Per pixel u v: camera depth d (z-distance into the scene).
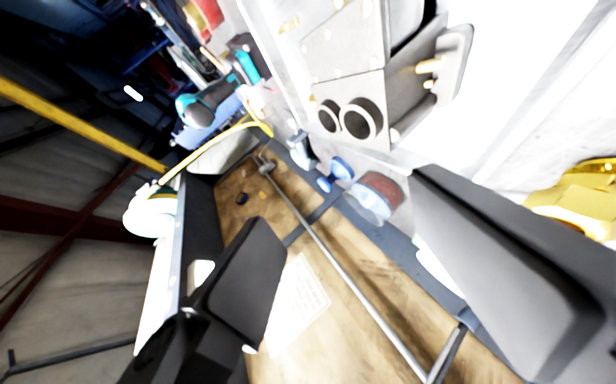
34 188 2.810
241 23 0.332
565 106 0.095
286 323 0.484
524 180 0.139
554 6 0.076
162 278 0.940
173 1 3.804
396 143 0.148
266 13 0.241
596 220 0.081
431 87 0.132
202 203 0.950
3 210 2.109
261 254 0.060
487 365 0.295
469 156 0.158
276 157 1.054
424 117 0.150
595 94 0.085
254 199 0.908
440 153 0.181
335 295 0.467
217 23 0.372
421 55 0.108
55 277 2.270
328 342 0.416
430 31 0.102
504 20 0.089
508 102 0.111
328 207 0.639
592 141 0.097
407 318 0.375
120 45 13.079
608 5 0.066
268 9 0.233
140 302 2.740
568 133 0.102
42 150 3.440
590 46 0.060
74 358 1.688
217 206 1.051
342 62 0.122
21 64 4.614
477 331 0.316
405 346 0.352
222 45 0.546
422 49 0.106
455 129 0.150
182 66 4.491
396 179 0.297
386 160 0.225
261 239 0.063
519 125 0.091
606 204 0.083
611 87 0.080
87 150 4.261
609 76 0.079
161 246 1.153
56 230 2.525
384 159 0.228
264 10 0.238
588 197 0.087
